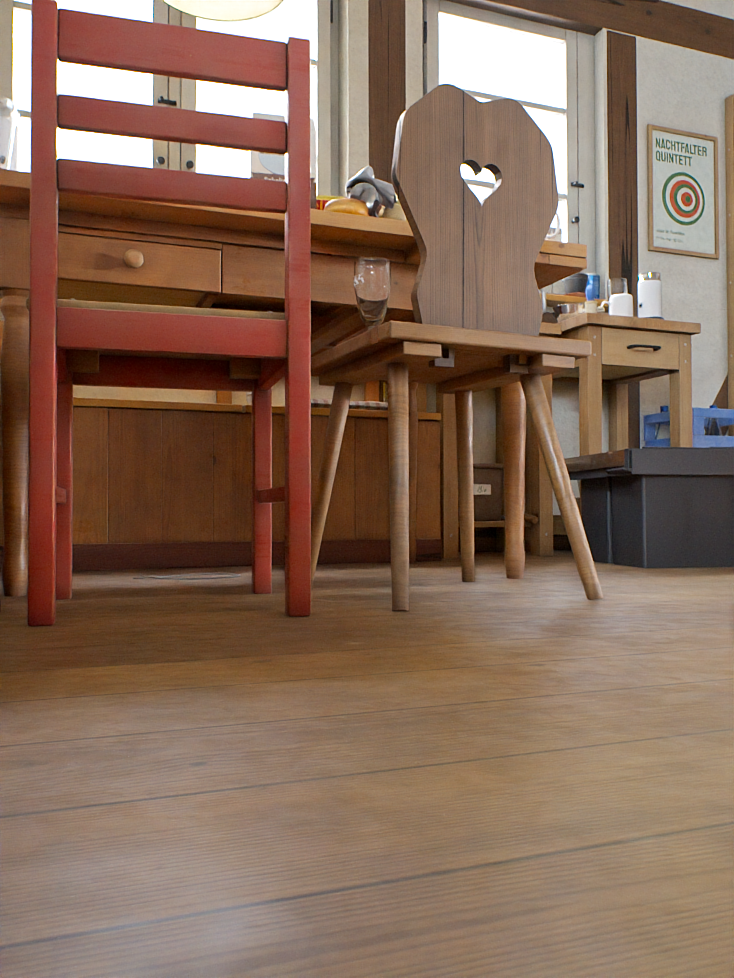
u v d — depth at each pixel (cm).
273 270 173.9
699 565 230.1
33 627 113.2
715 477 231.2
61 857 37.7
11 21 267.5
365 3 304.5
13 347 155.2
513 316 148.0
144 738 57.5
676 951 29.5
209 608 135.1
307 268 125.4
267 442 159.1
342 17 307.8
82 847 38.8
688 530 229.6
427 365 158.4
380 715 63.8
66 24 117.6
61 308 116.5
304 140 125.7
